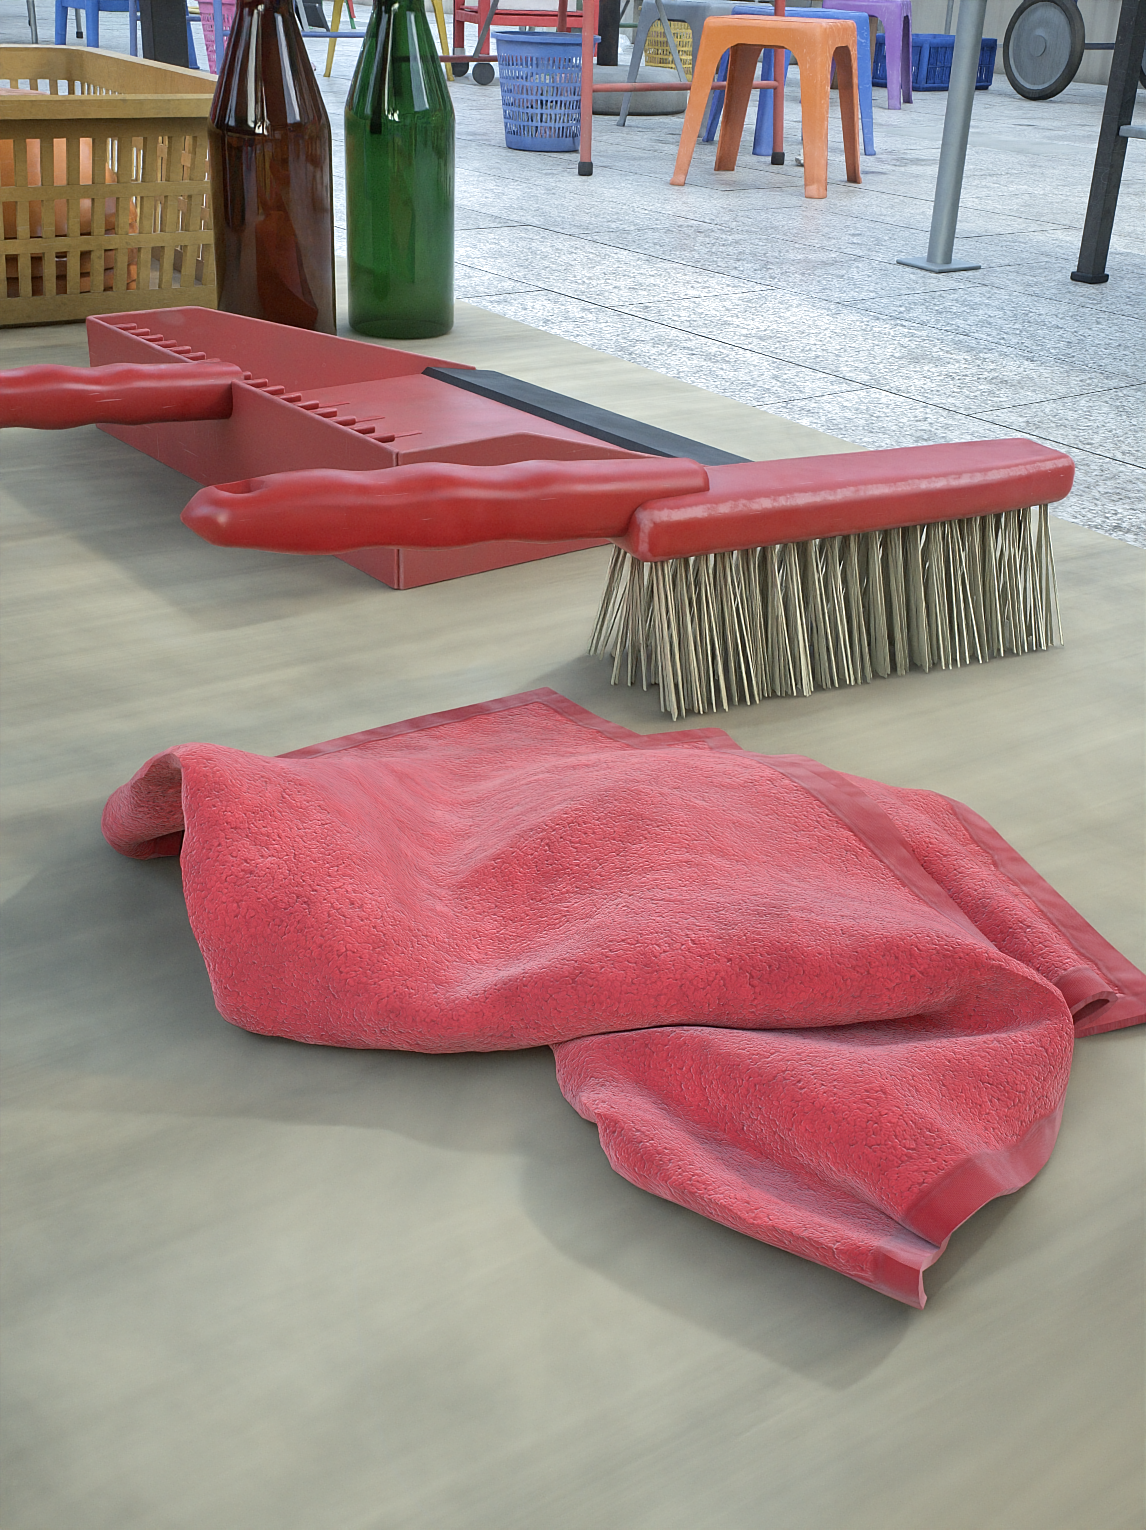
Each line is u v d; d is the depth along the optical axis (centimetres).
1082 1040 33.8
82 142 92.5
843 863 36.1
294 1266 27.2
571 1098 30.9
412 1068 32.1
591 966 31.3
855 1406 25.0
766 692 48.4
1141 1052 33.5
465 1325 26.2
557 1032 31.3
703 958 31.2
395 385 79.5
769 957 31.2
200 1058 32.1
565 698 47.5
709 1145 29.4
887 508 48.5
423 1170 29.5
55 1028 32.8
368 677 49.0
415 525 42.3
